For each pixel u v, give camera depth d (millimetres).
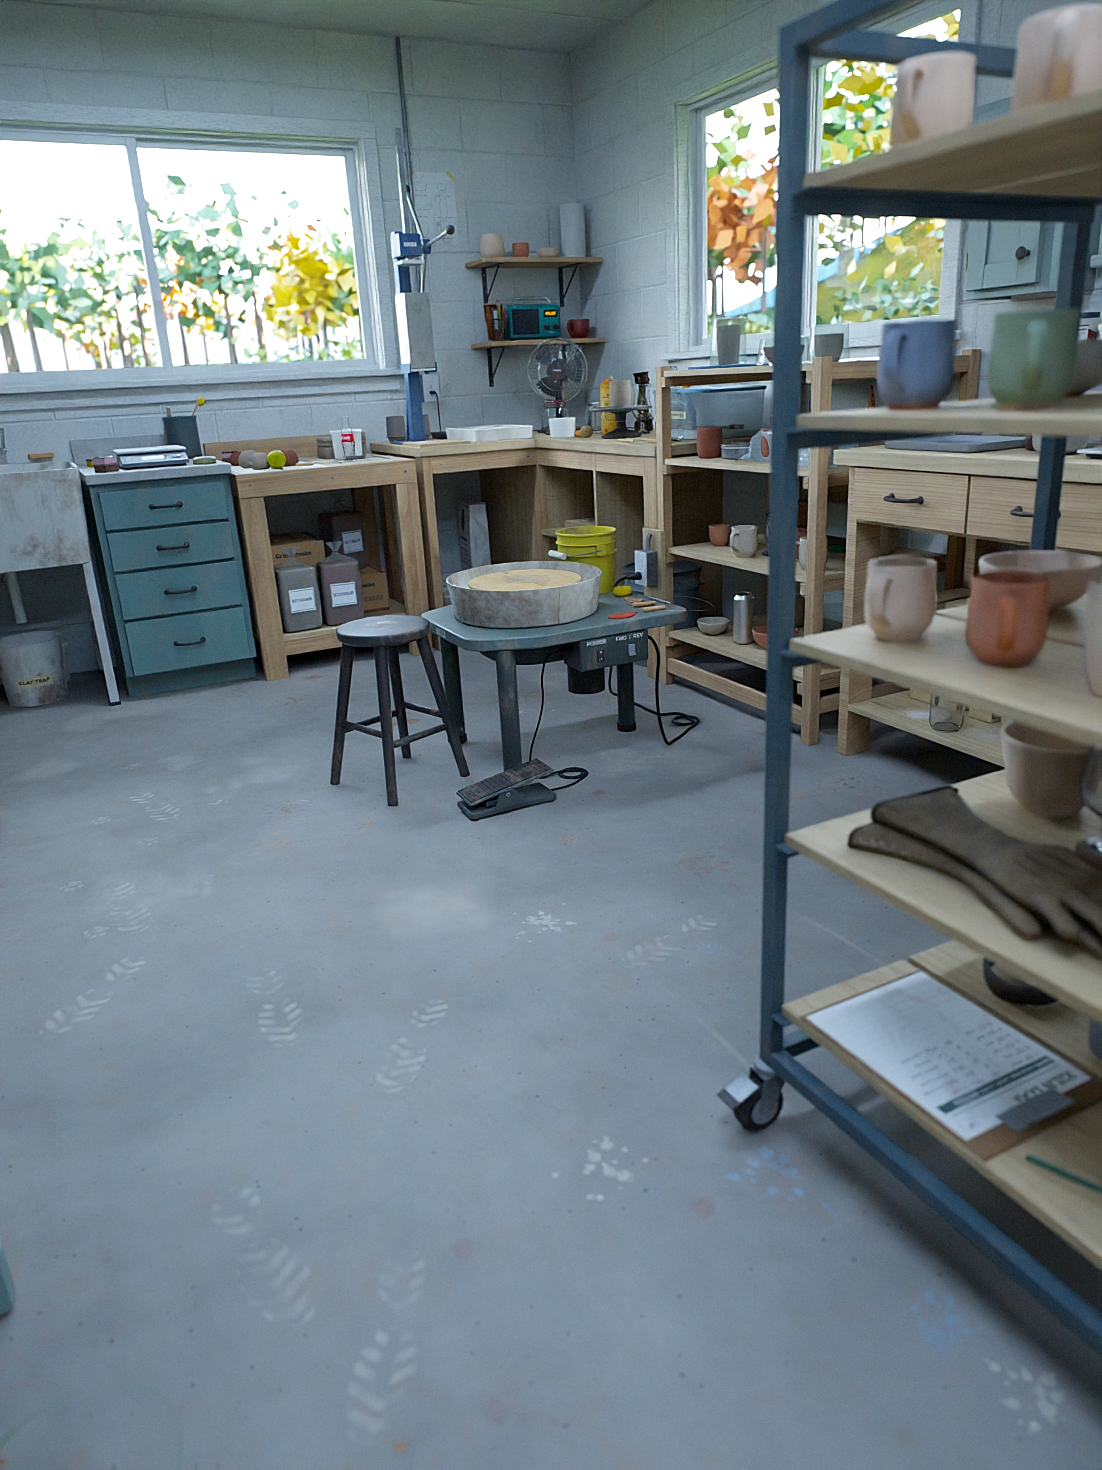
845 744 2939
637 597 3093
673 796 2736
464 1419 1124
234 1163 1515
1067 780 1329
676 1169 1460
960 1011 1414
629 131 4259
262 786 2956
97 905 2311
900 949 1973
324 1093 1656
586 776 2900
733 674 3793
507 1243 1350
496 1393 1151
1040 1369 1146
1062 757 1314
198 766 3142
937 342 1116
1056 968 1039
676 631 3635
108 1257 1361
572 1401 1138
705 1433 1096
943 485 2418
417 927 2146
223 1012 1887
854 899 2165
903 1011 1421
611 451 3719
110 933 2187
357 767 3065
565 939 2070
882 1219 1357
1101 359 1199
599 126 4448
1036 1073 1285
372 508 4639
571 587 2788
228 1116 1615
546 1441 1097
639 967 1959
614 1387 1151
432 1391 1157
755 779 2820
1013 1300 1231
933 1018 1402
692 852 2414
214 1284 1312
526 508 4477
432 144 4377
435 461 4098
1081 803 1352
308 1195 1448
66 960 2090
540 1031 1783
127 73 3816
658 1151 1495
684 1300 1254
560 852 2449
